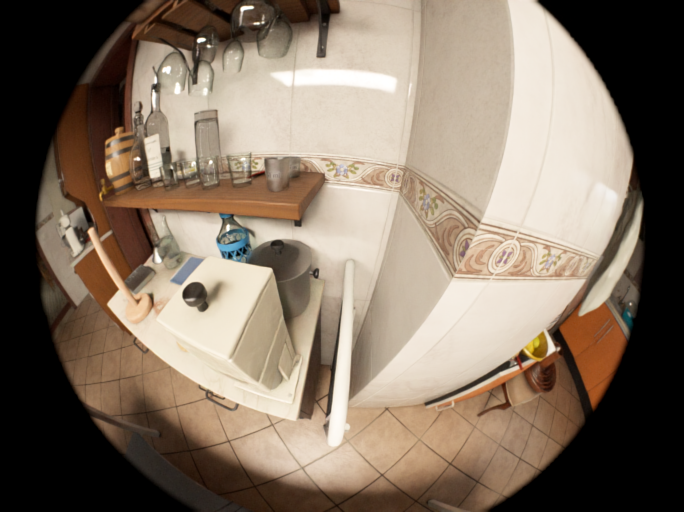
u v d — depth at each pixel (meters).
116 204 0.241
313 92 0.296
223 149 0.369
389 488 0.302
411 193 0.315
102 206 0.504
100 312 0.636
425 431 0.614
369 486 0.330
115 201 0.235
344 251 0.508
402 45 0.216
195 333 0.108
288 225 0.478
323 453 0.527
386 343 0.336
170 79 0.230
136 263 0.855
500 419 0.500
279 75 0.273
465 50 0.094
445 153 0.186
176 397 0.550
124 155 0.238
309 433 0.632
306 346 0.372
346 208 0.438
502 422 0.471
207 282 0.159
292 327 0.412
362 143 0.351
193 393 0.636
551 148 0.071
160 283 0.423
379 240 0.479
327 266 0.545
